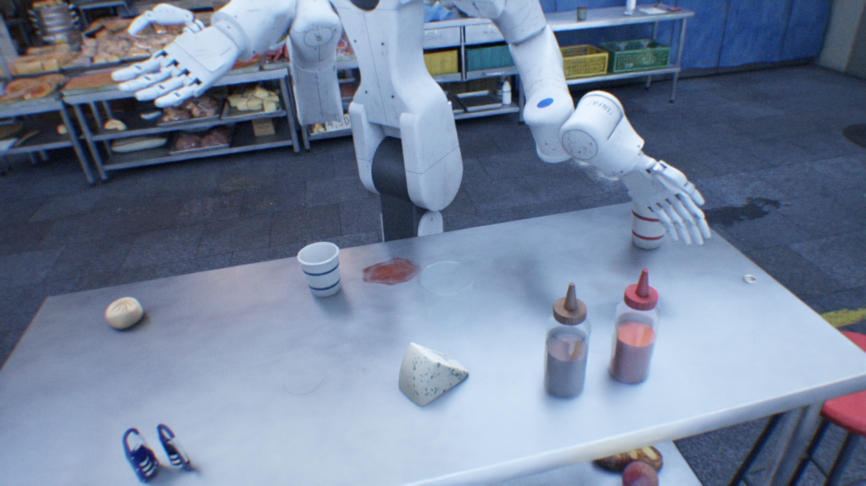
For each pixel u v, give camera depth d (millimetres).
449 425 720
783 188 3258
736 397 729
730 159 3644
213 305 972
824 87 4832
